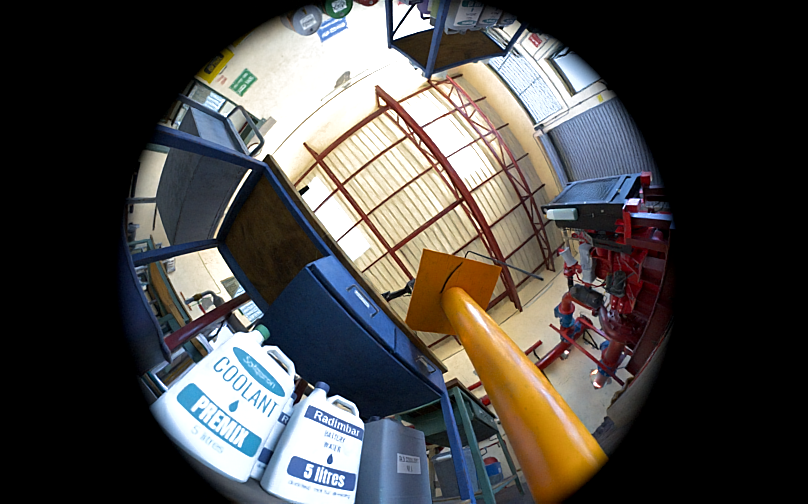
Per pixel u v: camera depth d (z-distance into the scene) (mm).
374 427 357
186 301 423
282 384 232
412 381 547
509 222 3589
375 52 1233
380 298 633
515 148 2986
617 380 573
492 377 264
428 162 3312
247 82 663
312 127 2300
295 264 586
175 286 1363
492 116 2763
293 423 211
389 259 4011
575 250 3234
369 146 3223
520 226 3596
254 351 219
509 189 3346
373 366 517
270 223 530
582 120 1057
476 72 1998
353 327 462
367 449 293
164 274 531
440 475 426
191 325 334
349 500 116
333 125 2632
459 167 3293
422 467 278
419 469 266
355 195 3579
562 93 959
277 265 587
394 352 511
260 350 234
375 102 2608
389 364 513
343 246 3960
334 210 3687
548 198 3297
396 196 3592
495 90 2127
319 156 2612
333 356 505
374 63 1477
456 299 584
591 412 817
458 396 751
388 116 2863
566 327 1671
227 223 482
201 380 102
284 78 969
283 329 474
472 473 387
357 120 2934
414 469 259
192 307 1601
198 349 427
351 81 1698
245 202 494
